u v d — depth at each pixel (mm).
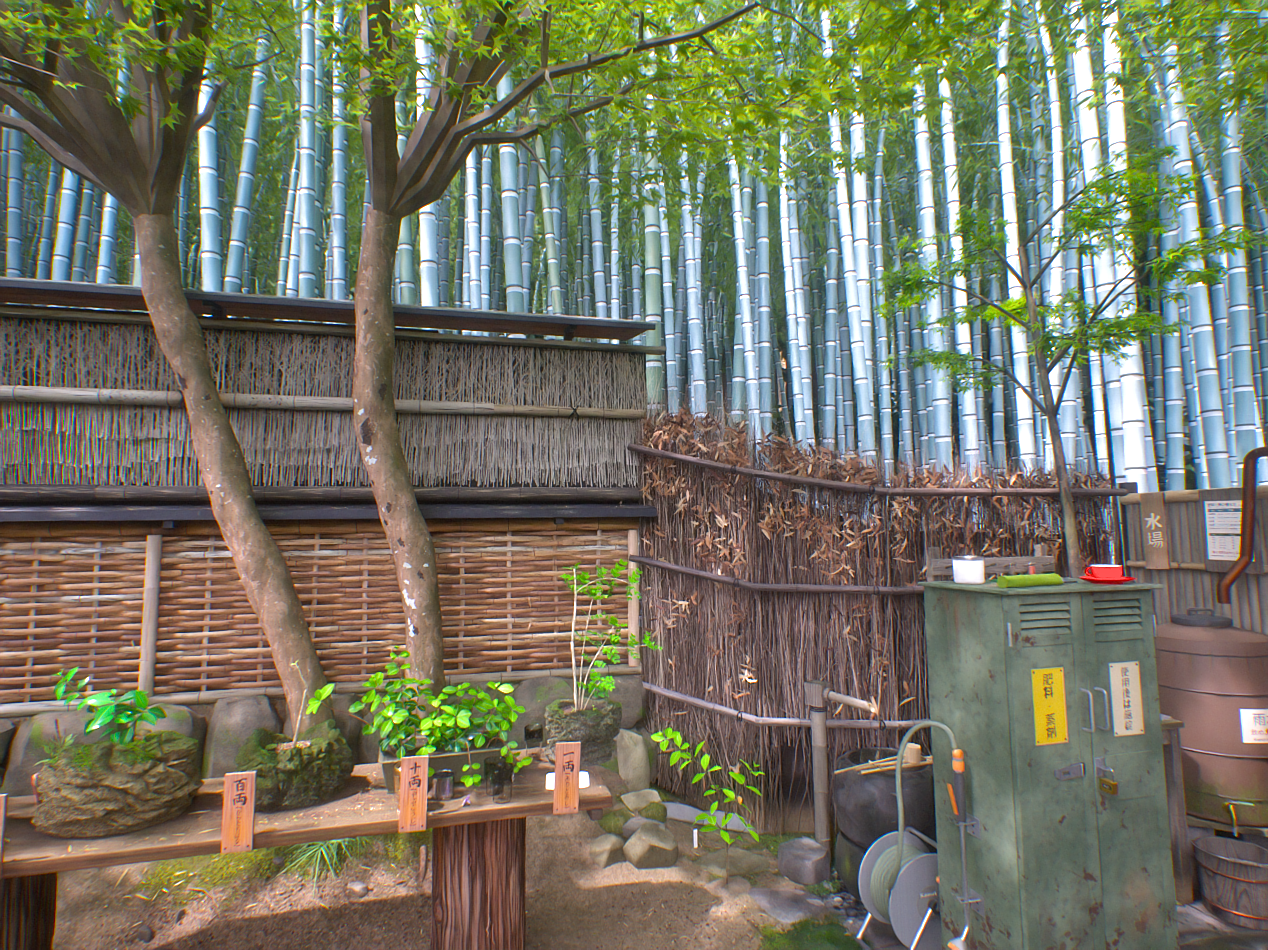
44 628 3300
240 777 2124
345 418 3754
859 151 6428
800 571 3741
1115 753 2171
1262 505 3311
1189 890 2922
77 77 2979
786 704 3732
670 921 2843
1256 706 2940
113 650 3386
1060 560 3936
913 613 3691
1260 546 3285
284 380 3711
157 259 3214
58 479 3413
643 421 4116
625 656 4044
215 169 5520
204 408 3211
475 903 2400
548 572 3936
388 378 3502
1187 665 3064
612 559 4069
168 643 3426
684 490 3978
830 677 3699
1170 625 3259
